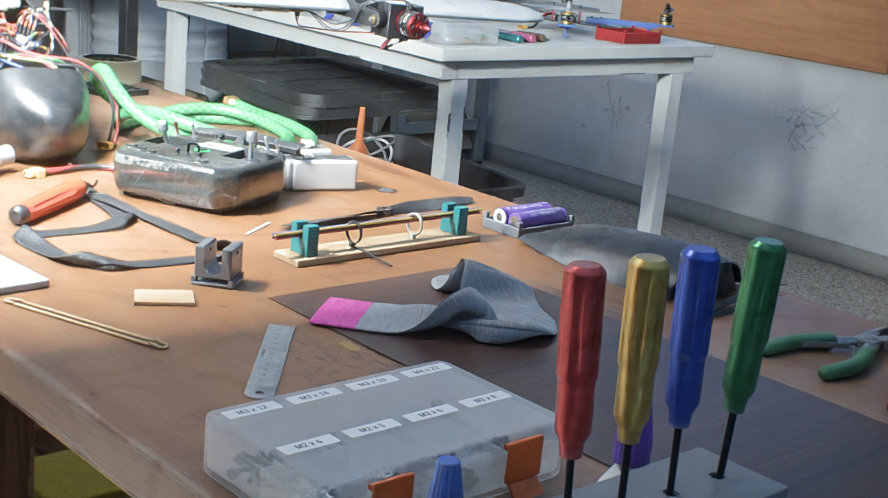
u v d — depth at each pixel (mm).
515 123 5115
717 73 4381
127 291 990
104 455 760
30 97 1329
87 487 1679
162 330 914
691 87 4467
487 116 5228
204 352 879
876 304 3722
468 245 1205
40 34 1463
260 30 2967
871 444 823
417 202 1324
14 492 1150
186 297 978
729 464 624
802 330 1044
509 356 922
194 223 1195
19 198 1227
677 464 582
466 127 5061
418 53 2493
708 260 547
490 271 1042
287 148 1336
